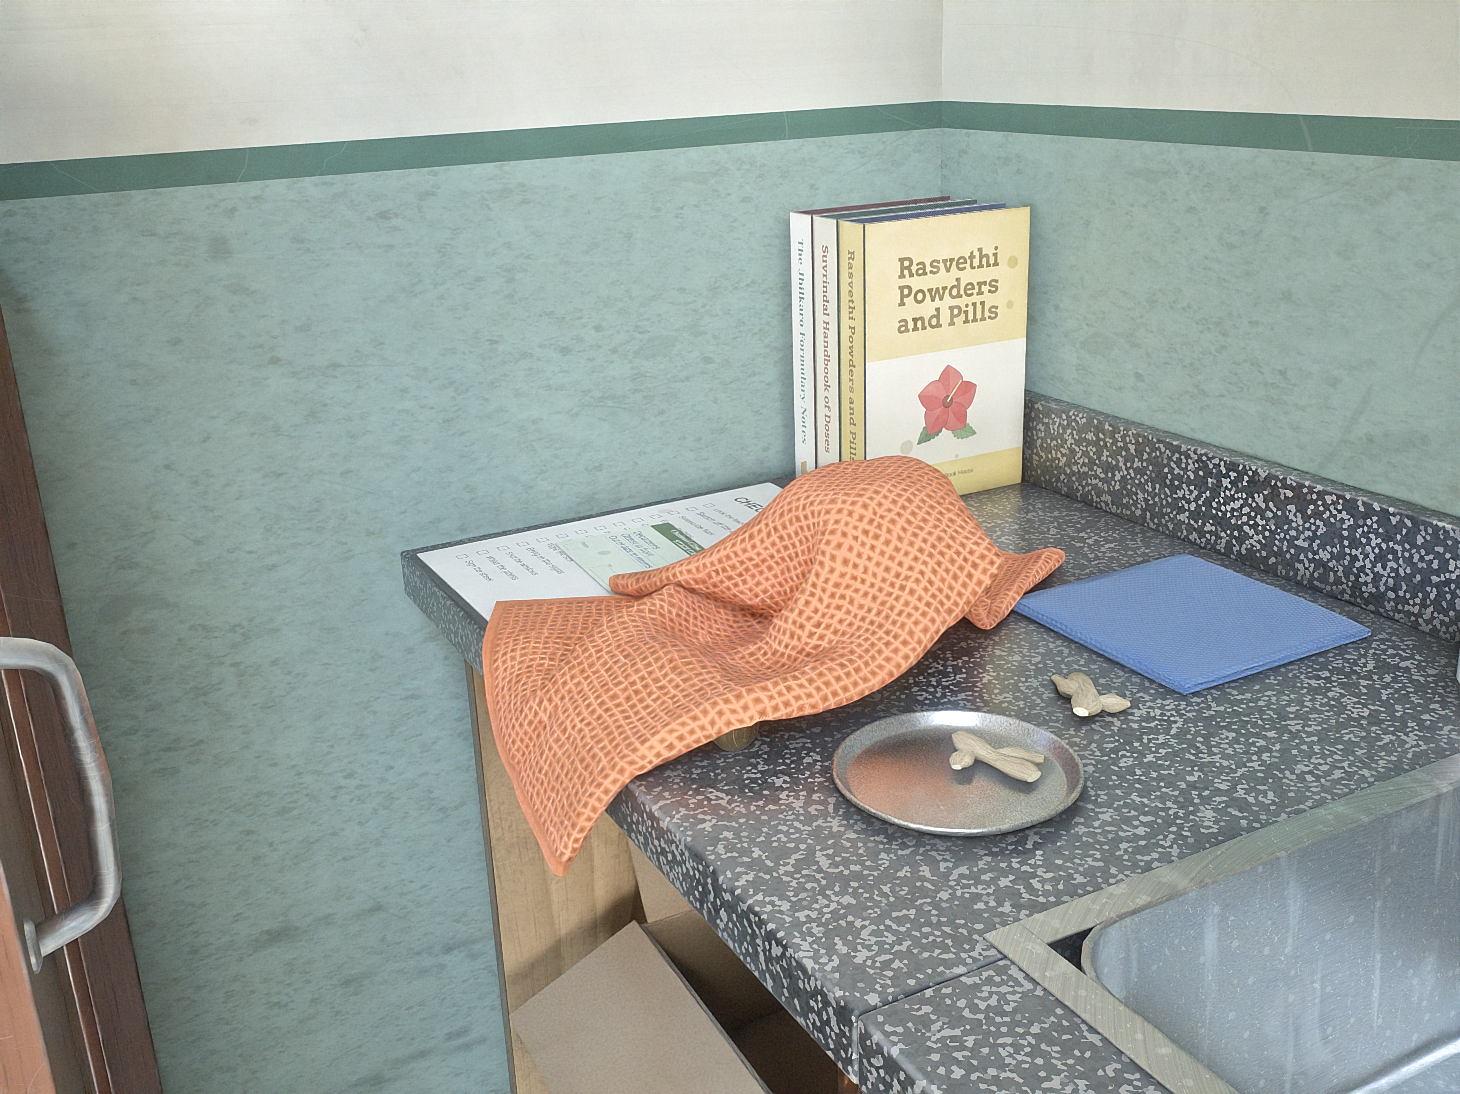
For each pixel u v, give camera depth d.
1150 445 1.033
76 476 0.963
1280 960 0.652
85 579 0.985
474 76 1.014
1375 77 0.840
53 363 0.937
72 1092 0.765
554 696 0.794
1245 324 0.960
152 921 1.076
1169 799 0.687
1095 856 0.643
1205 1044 0.639
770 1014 1.204
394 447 1.062
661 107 1.087
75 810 1.023
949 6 1.171
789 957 0.589
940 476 0.841
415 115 1.003
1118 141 1.032
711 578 0.870
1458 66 0.793
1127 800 0.688
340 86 0.974
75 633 0.991
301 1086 1.175
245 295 0.982
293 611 1.060
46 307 0.926
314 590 1.064
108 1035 1.082
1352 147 0.862
